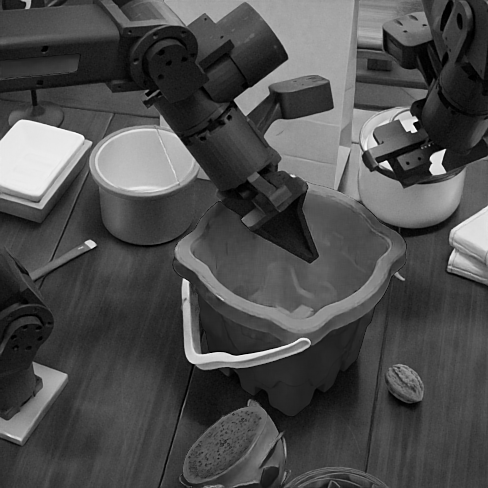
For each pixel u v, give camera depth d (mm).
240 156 1044
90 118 1497
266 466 1044
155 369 1209
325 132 1338
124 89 973
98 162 1318
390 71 1903
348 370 1212
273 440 1054
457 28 929
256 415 1073
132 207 1294
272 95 1064
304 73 1304
